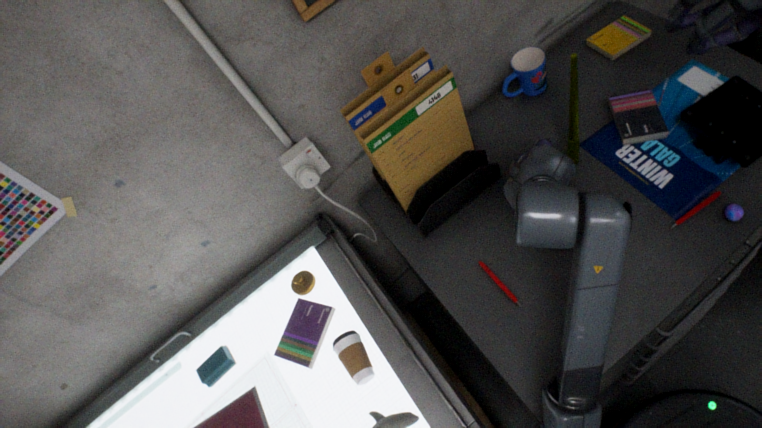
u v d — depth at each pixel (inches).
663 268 32.22
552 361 32.04
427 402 32.39
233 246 42.94
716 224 32.18
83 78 26.23
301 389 36.69
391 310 37.30
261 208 41.72
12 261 30.86
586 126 41.18
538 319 33.97
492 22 41.91
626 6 47.16
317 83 36.19
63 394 42.84
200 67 30.15
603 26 46.86
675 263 32.04
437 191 40.77
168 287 41.74
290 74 34.34
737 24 20.30
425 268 39.91
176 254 39.73
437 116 35.80
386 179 37.72
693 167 35.13
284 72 33.95
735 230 31.36
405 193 40.16
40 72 24.48
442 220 41.17
